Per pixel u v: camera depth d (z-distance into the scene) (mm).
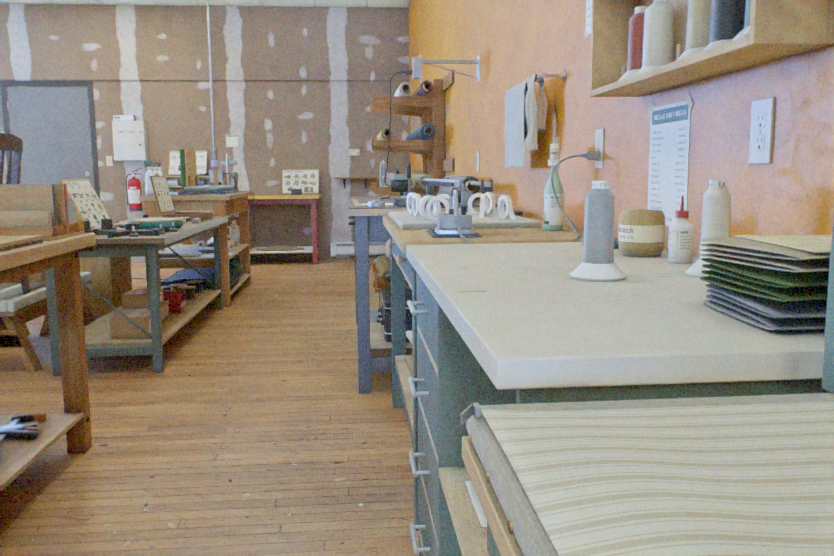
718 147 1501
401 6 8889
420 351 1844
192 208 5808
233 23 8801
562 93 2587
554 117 2694
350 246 9240
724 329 856
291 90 8990
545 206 2339
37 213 2488
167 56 8787
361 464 2677
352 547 2081
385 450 2810
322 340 4689
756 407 600
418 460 1968
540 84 2685
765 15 1120
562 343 793
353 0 8557
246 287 6941
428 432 1684
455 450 1486
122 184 8966
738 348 764
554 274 1333
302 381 3761
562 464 471
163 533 2172
